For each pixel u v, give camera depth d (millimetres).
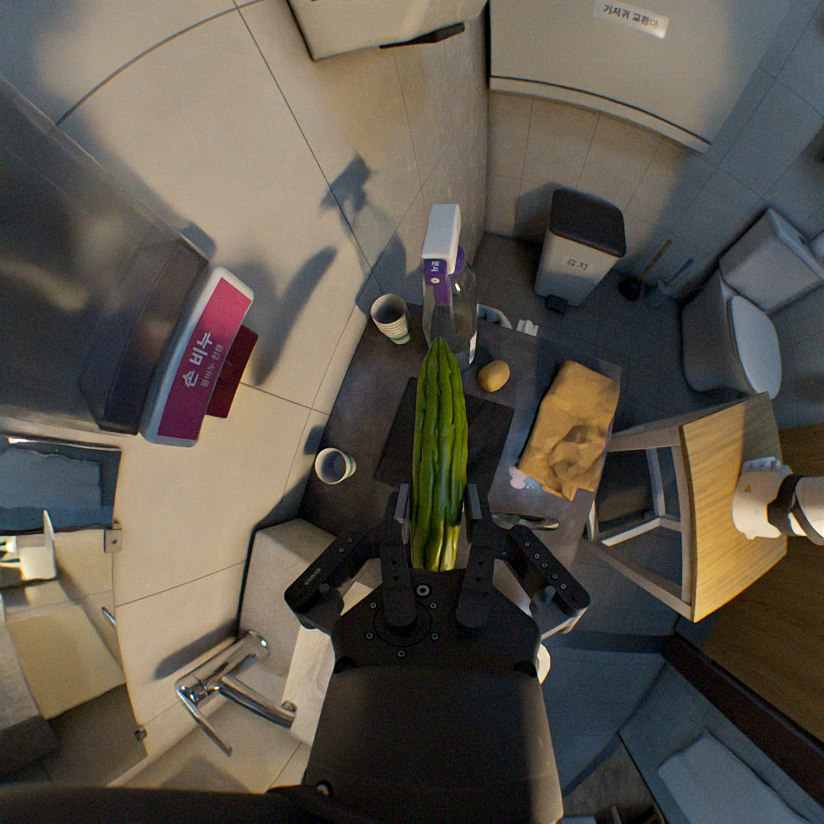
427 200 513
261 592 279
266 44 77
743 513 286
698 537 323
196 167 108
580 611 79
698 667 466
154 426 90
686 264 792
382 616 85
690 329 980
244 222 174
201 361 109
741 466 329
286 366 305
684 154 441
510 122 668
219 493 239
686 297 1045
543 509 367
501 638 74
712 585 288
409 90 263
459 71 348
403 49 192
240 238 178
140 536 140
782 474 231
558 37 264
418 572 109
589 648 823
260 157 151
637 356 1087
